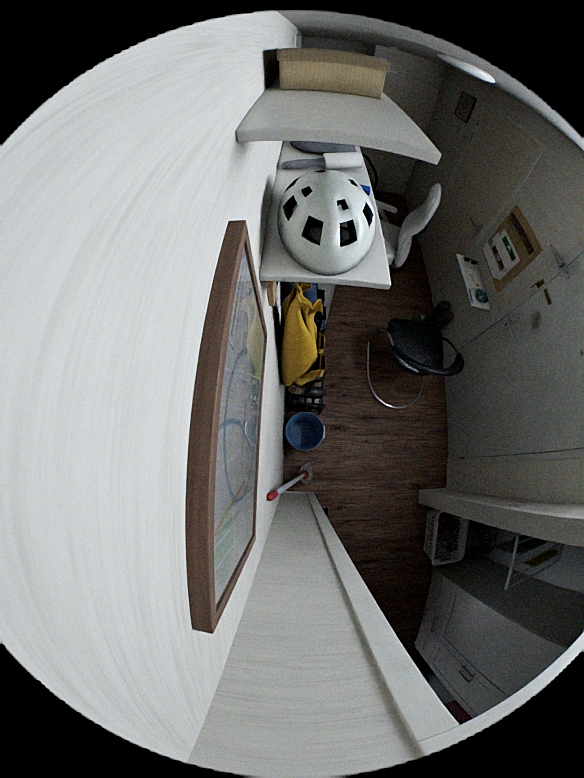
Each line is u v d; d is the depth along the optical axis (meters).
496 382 1.558
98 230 0.072
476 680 0.634
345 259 0.452
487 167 1.139
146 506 0.127
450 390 2.218
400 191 2.875
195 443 0.195
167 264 0.138
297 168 0.567
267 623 0.354
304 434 2.221
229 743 0.062
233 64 0.102
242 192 0.279
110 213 0.075
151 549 0.125
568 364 0.879
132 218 0.092
